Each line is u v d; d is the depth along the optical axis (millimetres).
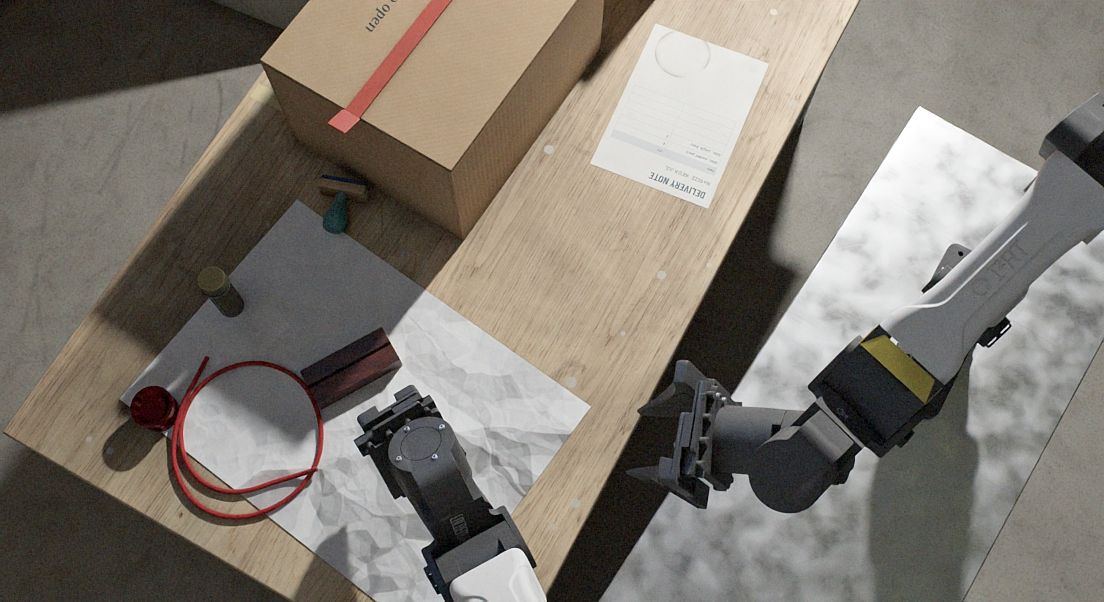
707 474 917
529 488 1173
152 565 1938
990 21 2303
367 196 1276
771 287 2106
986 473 1165
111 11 2325
